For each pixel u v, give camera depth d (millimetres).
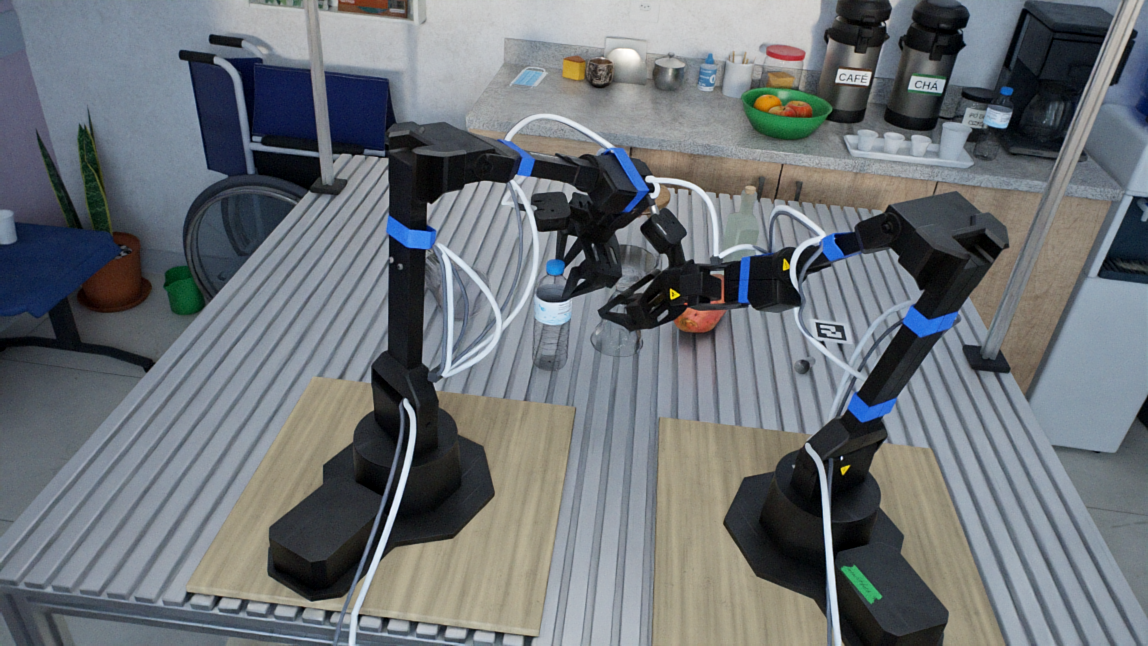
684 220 1783
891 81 2423
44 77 2764
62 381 2566
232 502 1037
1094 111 1170
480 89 2604
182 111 2769
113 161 2901
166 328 2832
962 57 2382
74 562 947
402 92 2641
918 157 2065
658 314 1106
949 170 2057
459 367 983
